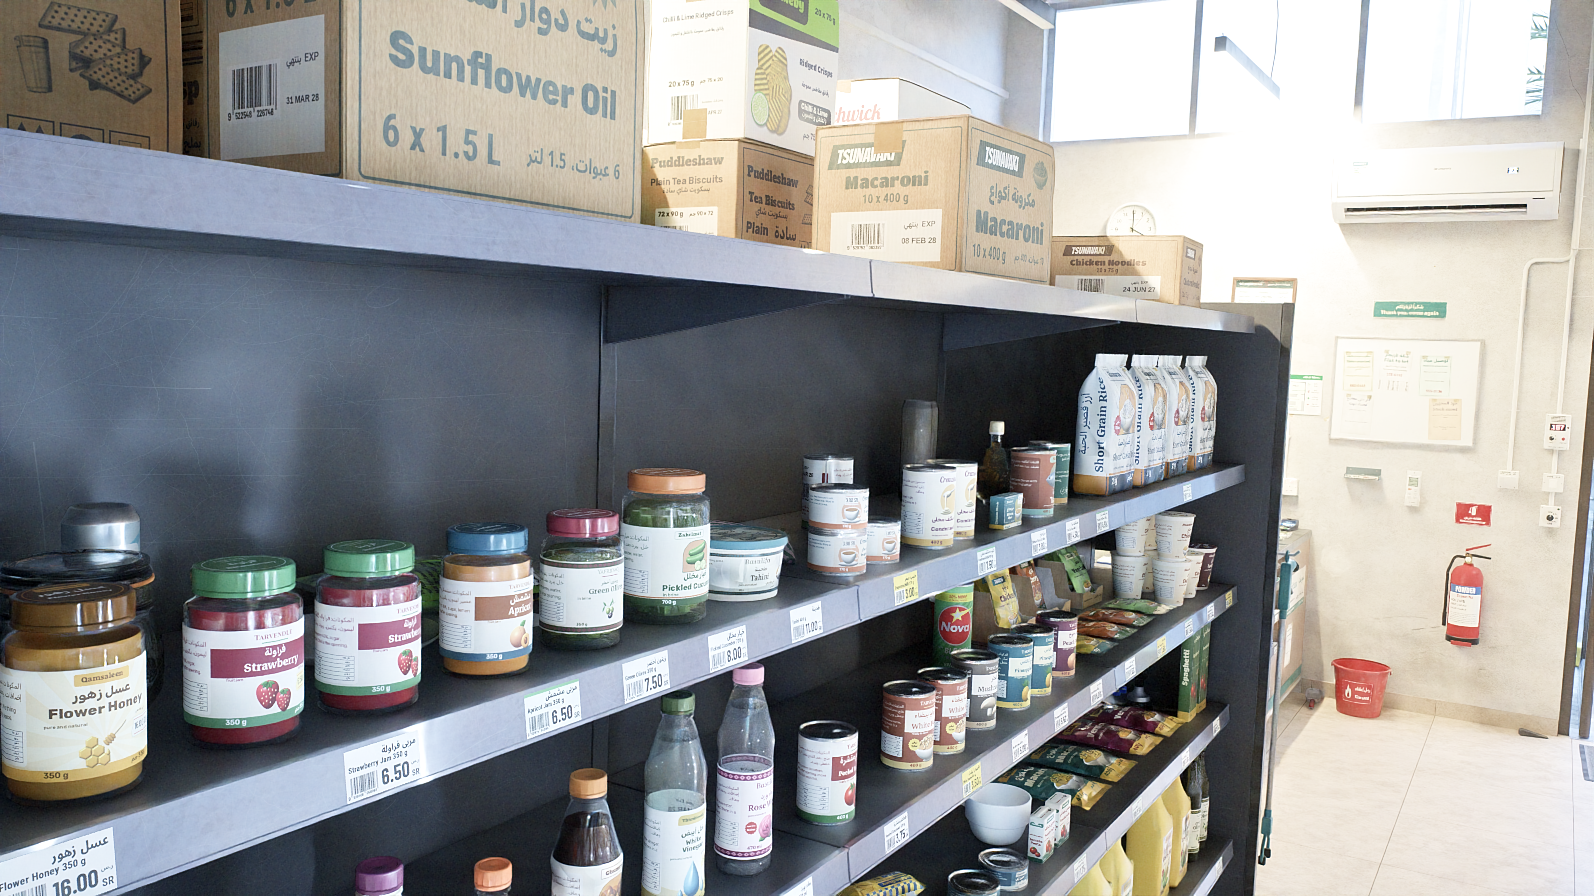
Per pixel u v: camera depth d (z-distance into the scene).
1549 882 4.351
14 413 0.978
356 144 0.905
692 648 1.138
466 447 1.386
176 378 1.090
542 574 1.089
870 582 1.427
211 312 1.114
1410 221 6.213
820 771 1.491
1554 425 5.957
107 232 0.883
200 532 1.121
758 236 1.968
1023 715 1.972
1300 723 6.127
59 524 1.014
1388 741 5.887
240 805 0.749
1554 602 6.032
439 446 1.353
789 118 2.020
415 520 1.332
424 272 1.317
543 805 1.532
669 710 1.224
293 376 1.191
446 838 1.404
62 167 0.634
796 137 2.044
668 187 1.982
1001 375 2.691
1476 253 6.125
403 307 1.297
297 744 0.820
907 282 1.449
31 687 0.690
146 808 0.700
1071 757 2.591
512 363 1.437
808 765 1.498
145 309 1.062
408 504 1.322
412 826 1.360
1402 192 6.080
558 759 1.556
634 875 1.343
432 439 1.344
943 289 1.532
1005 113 7.384
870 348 2.175
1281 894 4.181
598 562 1.077
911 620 2.397
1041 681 2.077
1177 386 2.681
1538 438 6.029
